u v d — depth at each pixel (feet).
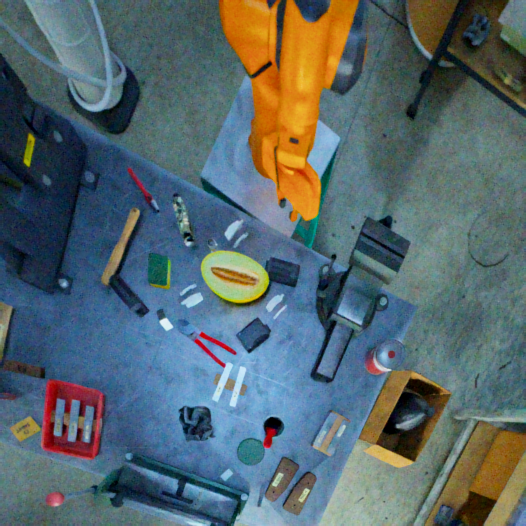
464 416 6.174
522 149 5.551
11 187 2.705
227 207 2.923
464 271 5.937
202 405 3.327
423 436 5.724
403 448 6.267
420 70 5.101
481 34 4.120
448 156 5.444
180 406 3.304
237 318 3.162
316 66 1.516
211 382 3.282
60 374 3.099
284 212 3.251
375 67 5.022
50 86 4.626
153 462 3.372
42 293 2.918
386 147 5.305
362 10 1.534
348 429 3.577
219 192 3.175
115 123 4.763
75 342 3.046
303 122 1.728
